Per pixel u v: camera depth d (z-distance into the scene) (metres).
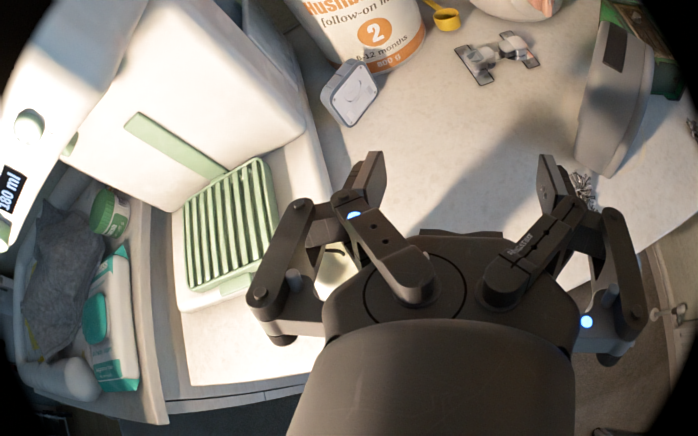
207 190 0.338
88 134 0.222
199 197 0.345
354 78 0.304
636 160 0.214
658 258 0.703
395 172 0.310
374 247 0.110
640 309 0.068
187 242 0.323
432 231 0.121
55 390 0.336
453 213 0.277
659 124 0.206
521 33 0.298
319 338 0.291
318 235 0.149
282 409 1.157
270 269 0.119
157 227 0.454
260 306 0.106
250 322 0.324
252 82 0.249
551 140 0.257
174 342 0.405
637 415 0.616
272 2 0.413
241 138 0.301
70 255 0.388
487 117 0.289
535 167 0.258
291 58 0.376
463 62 0.312
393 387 0.054
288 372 0.292
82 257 0.405
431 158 0.300
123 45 0.110
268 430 1.148
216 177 0.333
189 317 0.360
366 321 0.096
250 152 0.323
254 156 0.330
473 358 0.054
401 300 0.098
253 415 1.193
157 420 0.304
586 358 0.798
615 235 0.095
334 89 0.294
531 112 0.272
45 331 0.356
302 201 0.145
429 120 0.312
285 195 0.314
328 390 0.062
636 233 0.201
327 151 0.348
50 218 0.512
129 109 0.222
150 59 0.191
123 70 0.187
